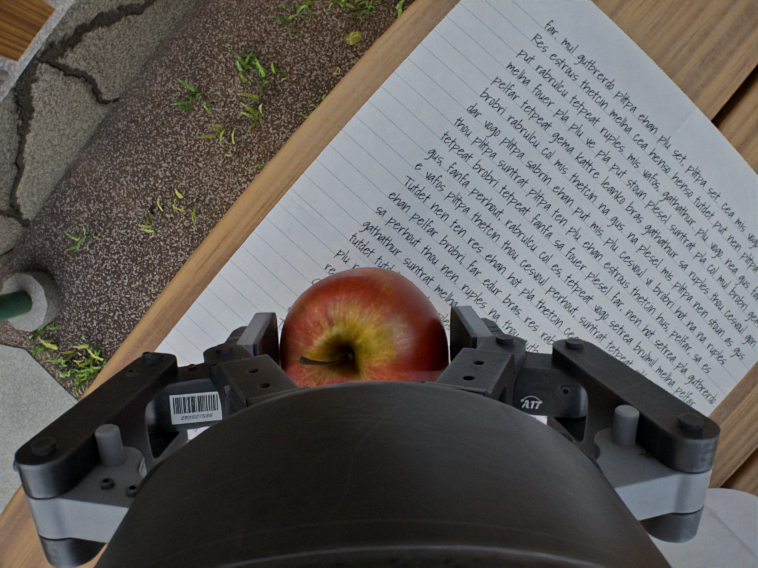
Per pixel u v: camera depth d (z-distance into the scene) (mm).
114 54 840
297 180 222
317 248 225
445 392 60
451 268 225
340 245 225
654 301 224
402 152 219
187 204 976
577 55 212
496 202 221
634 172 217
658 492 93
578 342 140
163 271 993
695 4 208
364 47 932
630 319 225
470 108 216
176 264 990
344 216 223
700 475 92
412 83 216
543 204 220
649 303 224
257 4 927
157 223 982
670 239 220
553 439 59
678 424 97
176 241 985
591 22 210
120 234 987
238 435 54
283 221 224
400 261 225
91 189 978
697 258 221
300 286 227
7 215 899
